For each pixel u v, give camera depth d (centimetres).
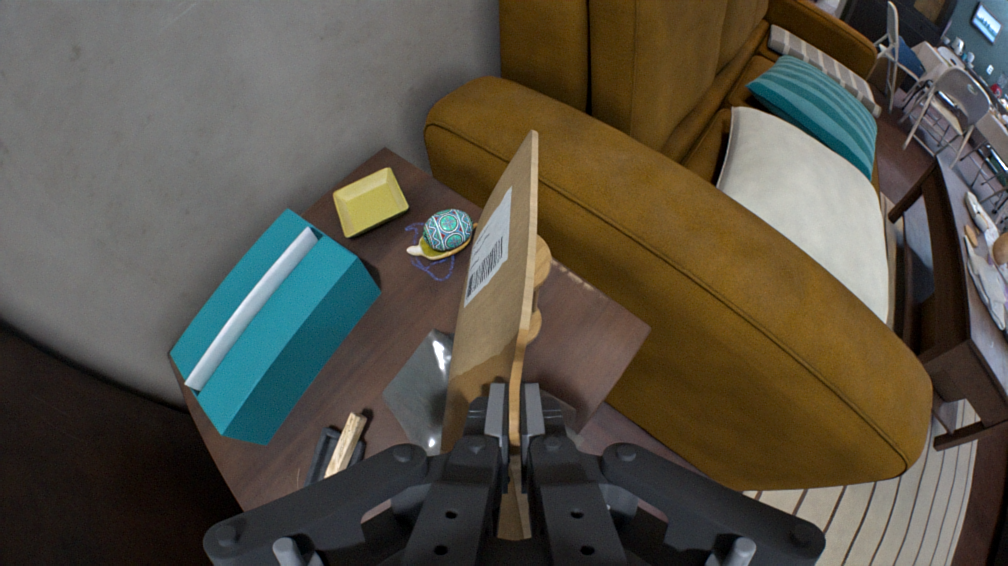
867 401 26.0
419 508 8.0
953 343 47.7
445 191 46.6
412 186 47.4
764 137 54.6
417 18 43.4
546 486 6.7
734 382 37.9
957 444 50.4
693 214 37.4
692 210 37.7
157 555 18.5
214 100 29.0
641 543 7.2
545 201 43.5
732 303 33.9
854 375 27.2
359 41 39.3
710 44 57.3
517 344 13.9
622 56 40.8
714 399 44.2
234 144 34.2
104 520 15.2
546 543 5.5
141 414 32.5
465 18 49.8
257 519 5.5
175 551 21.2
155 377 37.8
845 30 93.0
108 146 20.8
